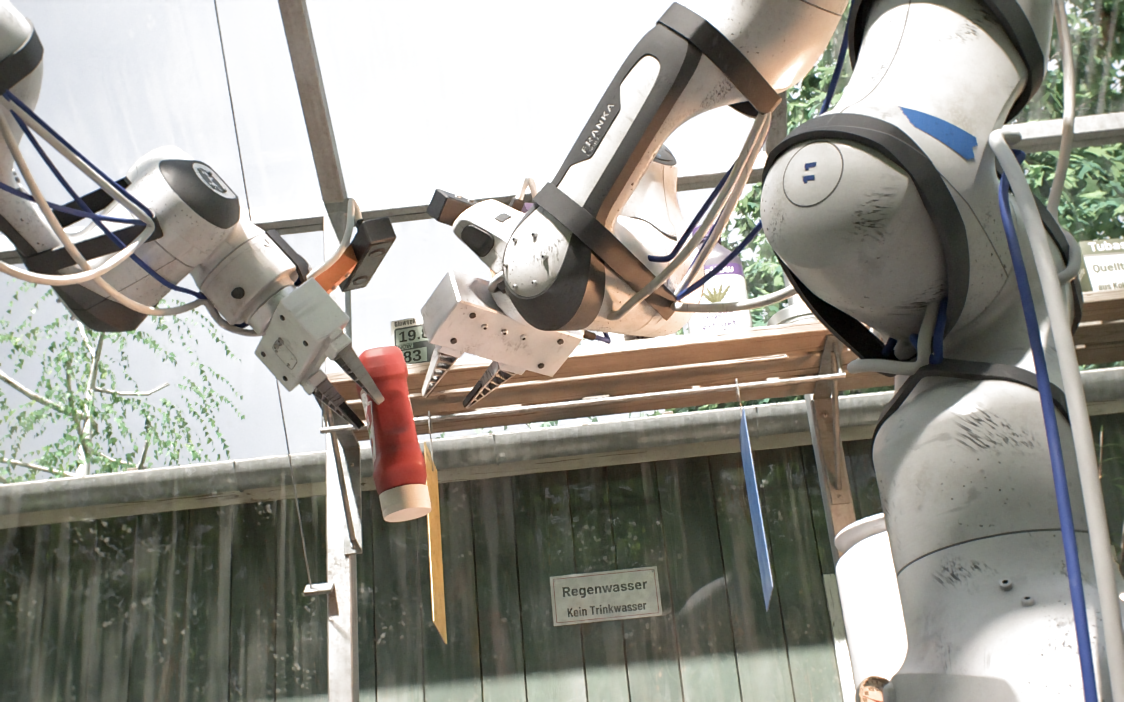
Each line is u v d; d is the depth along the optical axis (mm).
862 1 867
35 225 1243
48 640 3952
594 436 3727
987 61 794
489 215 1256
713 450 3795
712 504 3984
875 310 776
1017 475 711
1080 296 860
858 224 728
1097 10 10764
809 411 1906
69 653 3931
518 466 3812
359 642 3884
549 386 1793
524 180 1359
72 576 4030
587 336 1333
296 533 4039
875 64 814
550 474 4061
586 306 1081
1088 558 695
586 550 3953
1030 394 735
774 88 1077
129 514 3842
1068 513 585
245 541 4039
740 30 1043
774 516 3956
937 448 730
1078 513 710
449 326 1252
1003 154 680
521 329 1278
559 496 4029
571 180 1080
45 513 3850
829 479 1837
